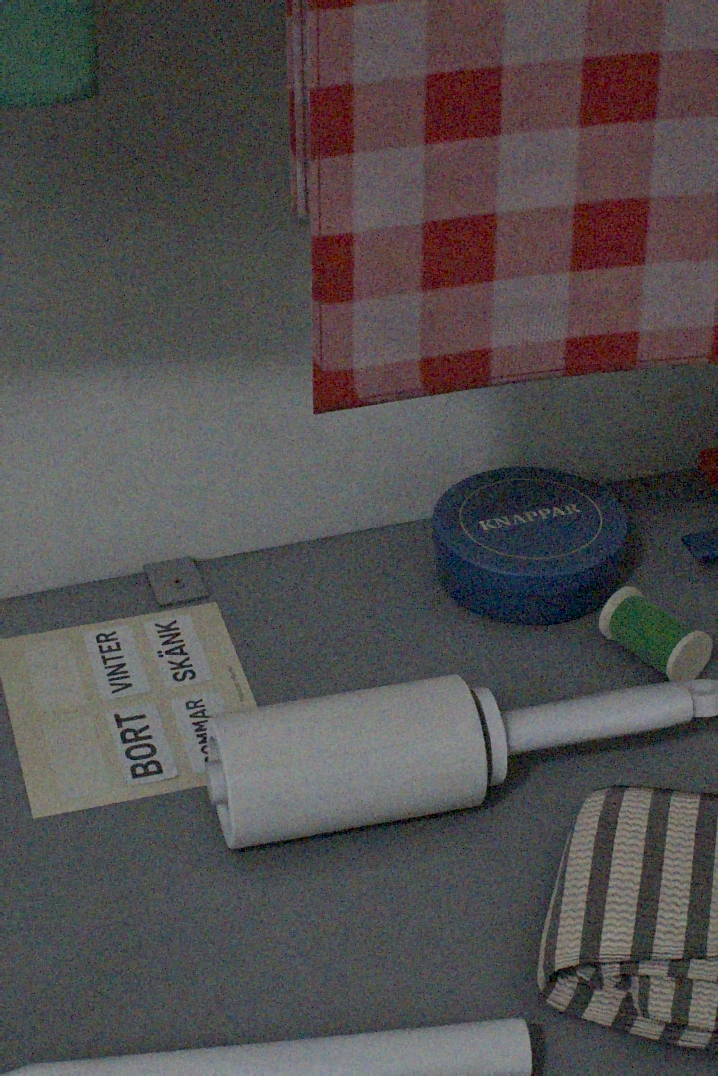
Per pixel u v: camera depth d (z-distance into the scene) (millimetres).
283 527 923
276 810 724
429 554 915
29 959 701
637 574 902
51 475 864
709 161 679
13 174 778
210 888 732
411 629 867
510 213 672
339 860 745
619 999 680
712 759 793
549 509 890
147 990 689
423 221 662
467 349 698
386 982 693
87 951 705
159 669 840
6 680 835
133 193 800
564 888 698
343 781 728
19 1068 635
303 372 878
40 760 792
